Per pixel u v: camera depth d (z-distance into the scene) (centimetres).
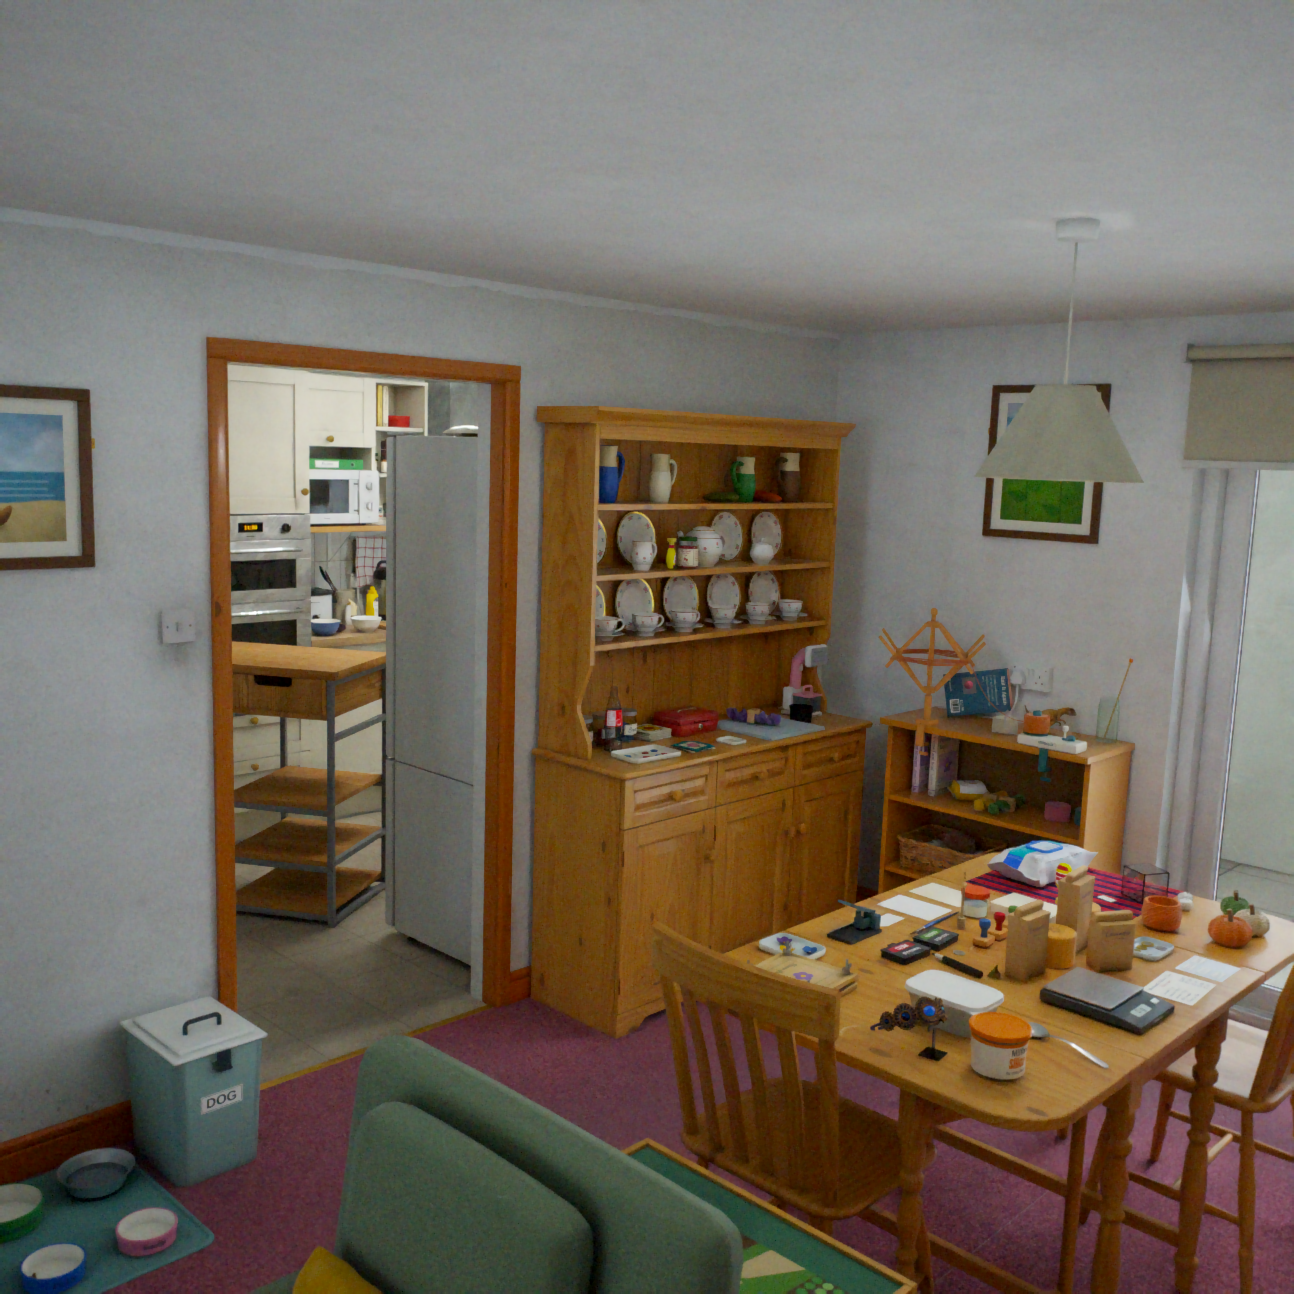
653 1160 231.1
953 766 480.7
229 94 188.5
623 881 397.3
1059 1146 349.5
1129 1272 295.6
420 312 370.4
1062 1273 255.8
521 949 430.5
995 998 244.0
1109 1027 249.4
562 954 419.5
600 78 174.1
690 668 467.9
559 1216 153.9
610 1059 390.9
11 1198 306.3
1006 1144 349.6
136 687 324.5
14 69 179.3
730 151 213.2
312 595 629.1
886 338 496.5
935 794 474.1
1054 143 200.7
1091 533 443.4
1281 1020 277.9
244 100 191.5
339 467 625.9
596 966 408.3
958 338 475.0
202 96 190.1
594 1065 386.8
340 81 179.8
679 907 418.0
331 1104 358.7
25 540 300.0
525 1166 166.7
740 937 443.3
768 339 480.7
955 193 240.2
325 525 627.6
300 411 580.1
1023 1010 255.9
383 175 241.3
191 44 165.2
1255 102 175.0
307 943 474.0
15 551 298.7
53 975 318.8
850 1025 246.7
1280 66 159.3
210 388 326.8
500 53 164.6
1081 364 443.0
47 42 166.4
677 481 450.5
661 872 409.6
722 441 430.9
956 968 276.1
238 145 220.8
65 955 320.3
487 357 389.4
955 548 483.2
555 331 407.0
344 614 661.2
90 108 199.2
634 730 430.1
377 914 505.7
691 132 201.5
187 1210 306.0
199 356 325.2
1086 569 447.9
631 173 232.4
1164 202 241.9
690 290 393.8
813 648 477.1
